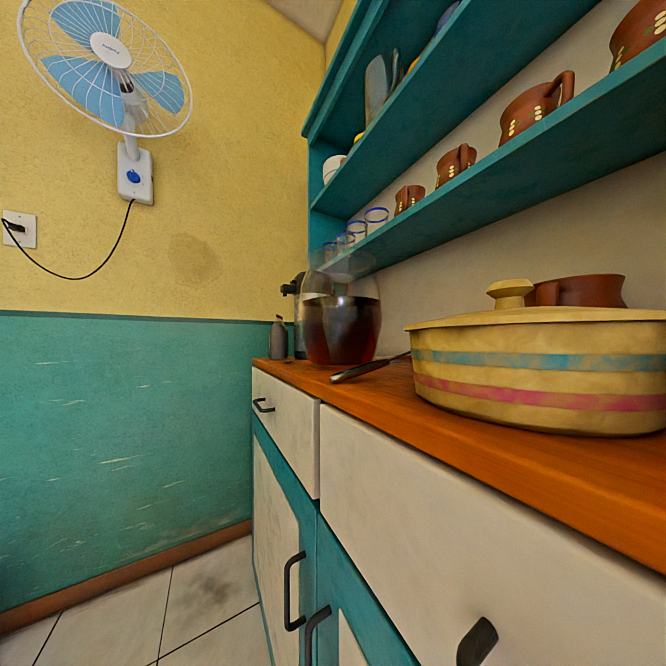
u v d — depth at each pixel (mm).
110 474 845
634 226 346
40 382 760
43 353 763
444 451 158
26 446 744
